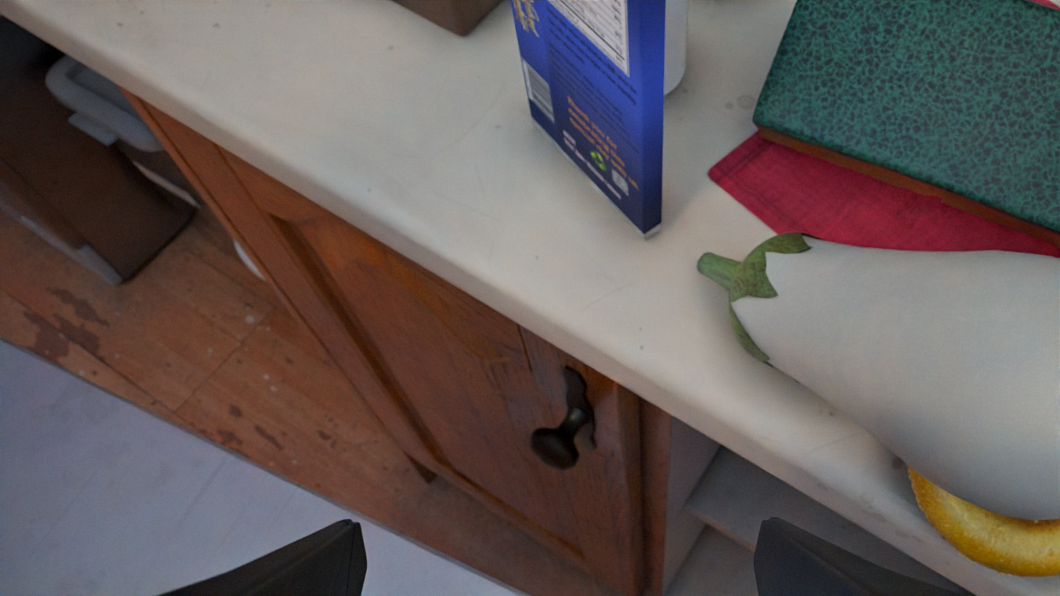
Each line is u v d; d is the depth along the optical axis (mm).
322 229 563
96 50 433
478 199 388
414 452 1055
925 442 251
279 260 660
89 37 433
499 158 399
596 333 360
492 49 430
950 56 346
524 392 592
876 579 106
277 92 415
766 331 315
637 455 587
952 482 252
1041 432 225
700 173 397
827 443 337
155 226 1371
